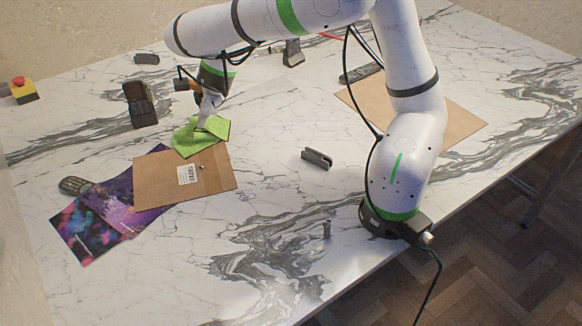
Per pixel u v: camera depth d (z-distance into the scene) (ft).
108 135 4.285
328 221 3.243
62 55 5.001
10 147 4.184
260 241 3.337
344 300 5.984
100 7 4.935
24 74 4.876
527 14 5.430
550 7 5.159
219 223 3.470
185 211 3.566
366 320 5.771
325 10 2.302
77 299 3.015
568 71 4.945
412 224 3.152
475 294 6.011
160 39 5.620
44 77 5.027
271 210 3.556
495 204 7.163
